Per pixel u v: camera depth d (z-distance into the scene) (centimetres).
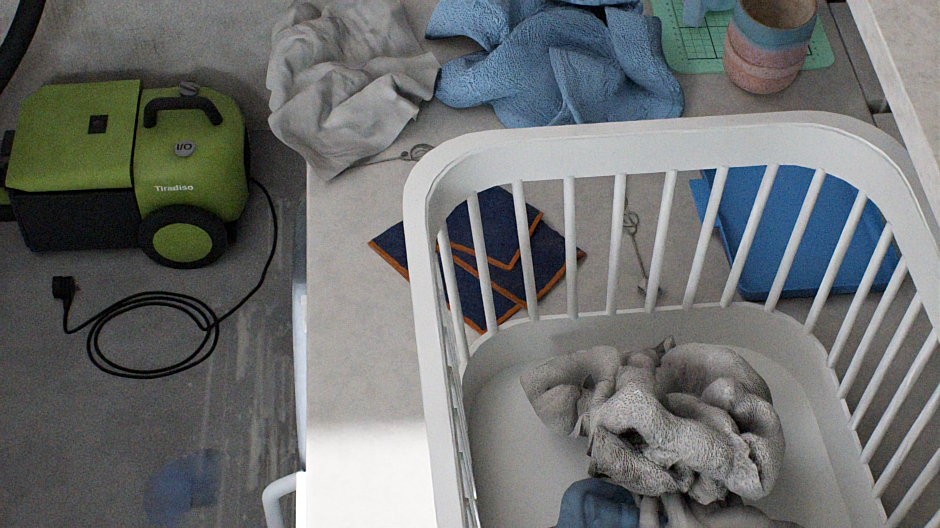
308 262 120.1
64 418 216.0
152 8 235.9
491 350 109.9
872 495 100.2
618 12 132.8
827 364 107.8
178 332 227.8
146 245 230.8
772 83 132.8
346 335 114.9
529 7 137.5
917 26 72.4
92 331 226.9
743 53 130.8
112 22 237.5
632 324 111.9
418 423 109.3
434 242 95.4
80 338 226.4
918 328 117.1
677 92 131.9
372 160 128.6
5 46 199.3
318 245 121.4
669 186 102.0
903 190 96.4
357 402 110.4
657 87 132.3
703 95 135.9
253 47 244.5
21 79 245.6
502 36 133.3
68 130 227.8
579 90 129.0
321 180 126.7
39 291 232.7
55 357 223.7
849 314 104.2
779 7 134.0
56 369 222.1
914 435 94.5
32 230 229.3
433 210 95.0
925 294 93.3
